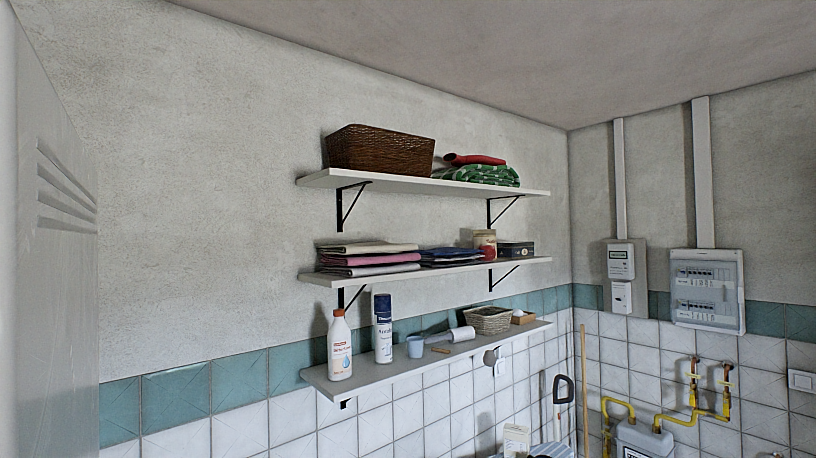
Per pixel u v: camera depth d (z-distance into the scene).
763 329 1.522
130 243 0.850
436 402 1.453
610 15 1.013
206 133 0.958
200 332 0.935
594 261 2.076
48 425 0.206
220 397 0.961
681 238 1.746
